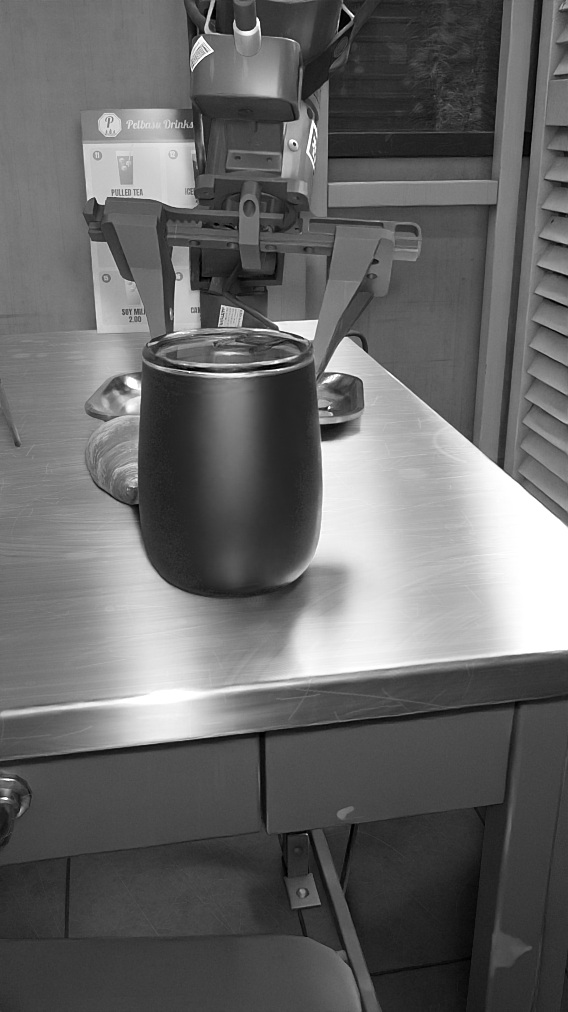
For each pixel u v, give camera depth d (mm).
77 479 599
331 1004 585
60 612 437
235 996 592
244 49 392
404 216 1673
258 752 444
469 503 557
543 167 1581
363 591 455
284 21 433
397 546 503
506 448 1808
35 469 616
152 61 1443
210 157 483
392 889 1263
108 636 417
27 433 687
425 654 401
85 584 464
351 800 464
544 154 1573
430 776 468
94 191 898
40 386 808
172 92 1465
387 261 471
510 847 489
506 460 1813
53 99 1438
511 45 1549
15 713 367
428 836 1356
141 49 1434
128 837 448
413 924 1207
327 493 574
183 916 1222
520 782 473
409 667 394
